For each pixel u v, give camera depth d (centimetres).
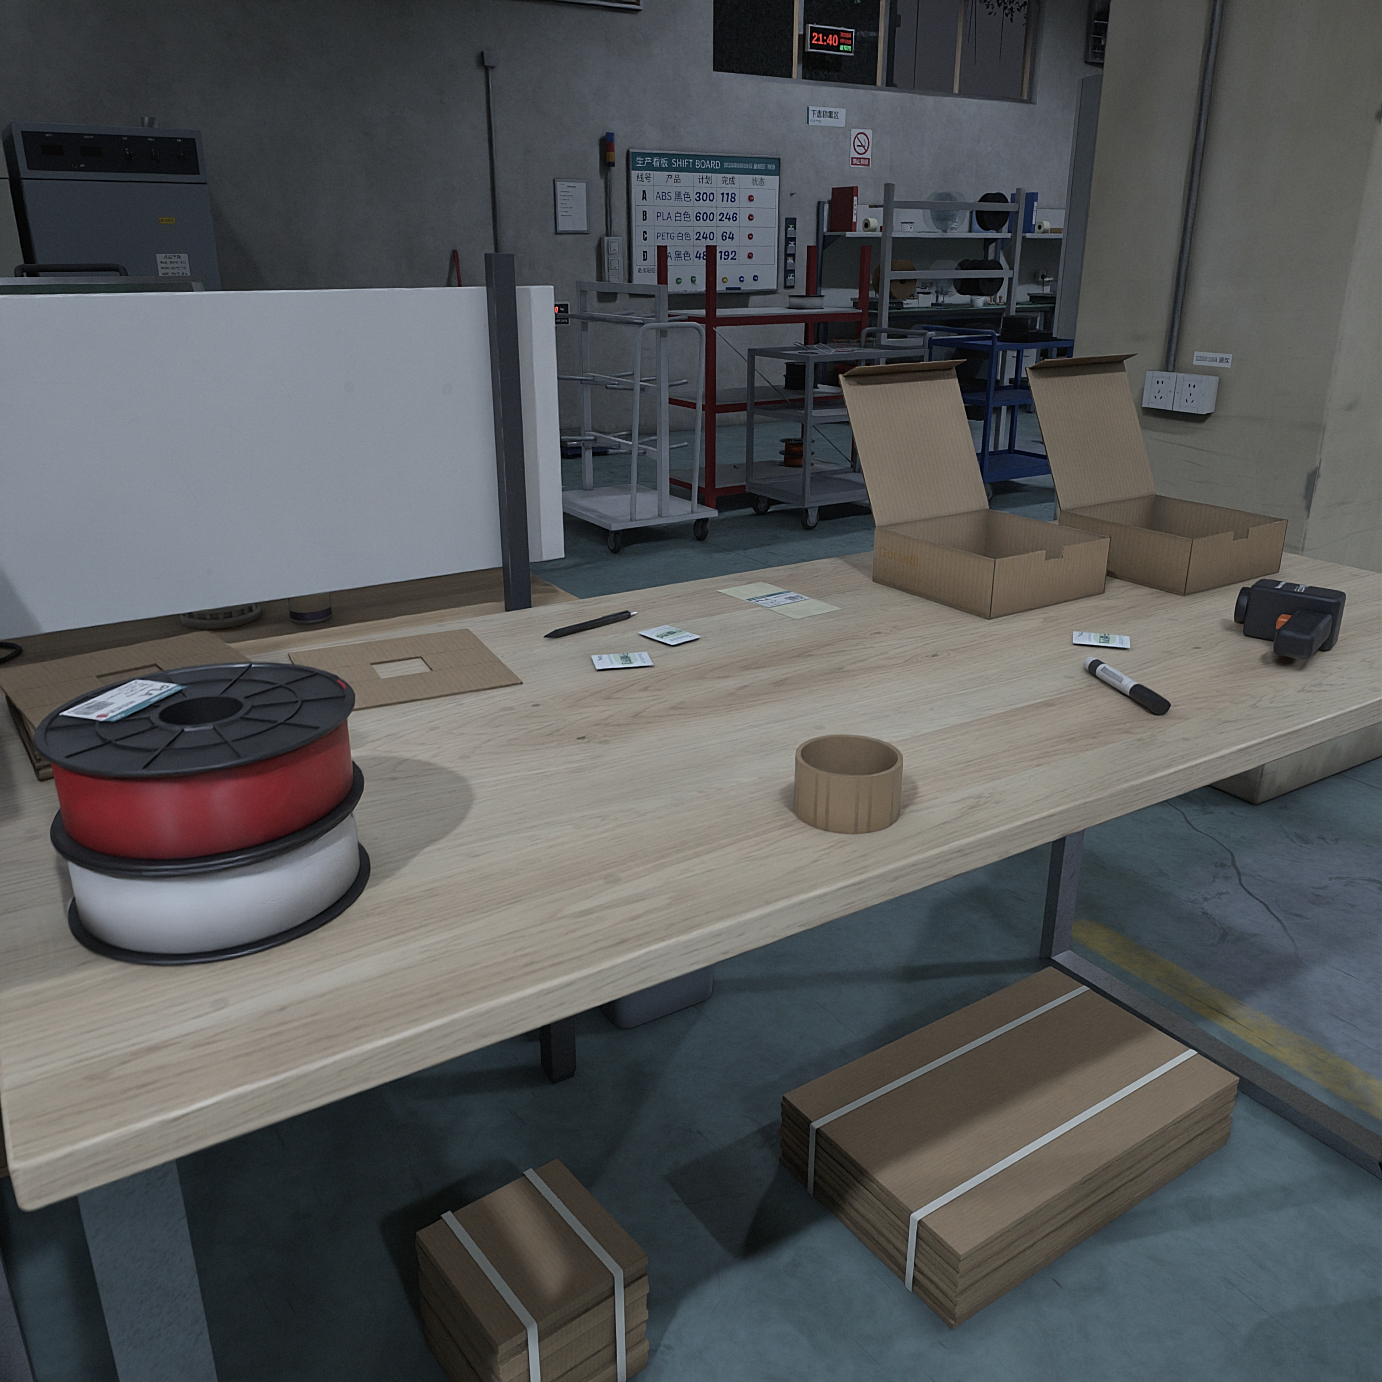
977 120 948.4
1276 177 255.8
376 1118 185.5
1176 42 269.5
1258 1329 149.2
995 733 110.0
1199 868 260.1
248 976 73.3
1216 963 225.6
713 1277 156.8
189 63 649.7
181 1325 69.8
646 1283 139.2
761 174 856.4
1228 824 279.9
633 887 83.5
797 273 899.8
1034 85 974.5
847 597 152.8
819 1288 155.1
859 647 133.7
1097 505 171.2
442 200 743.5
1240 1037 204.4
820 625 141.5
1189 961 226.2
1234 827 278.5
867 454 158.3
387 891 83.0
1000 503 632.1
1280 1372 143.5
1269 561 162.1
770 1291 154.7
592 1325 135.3
